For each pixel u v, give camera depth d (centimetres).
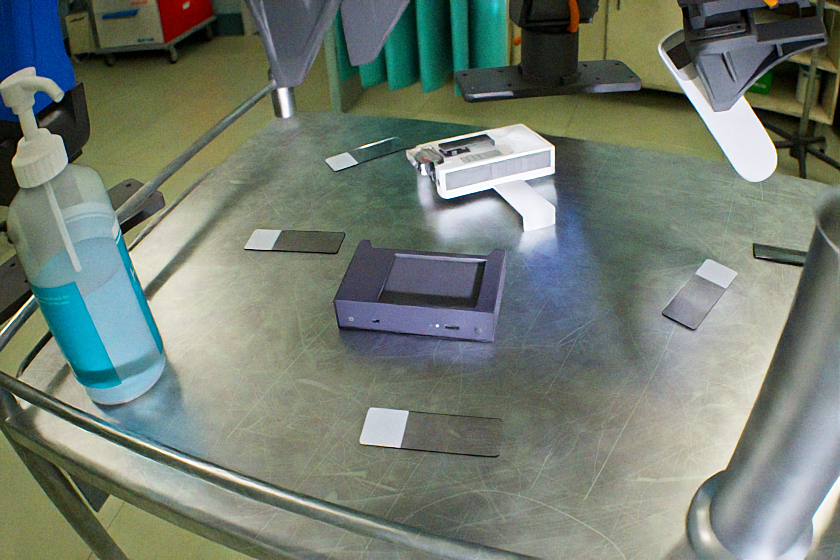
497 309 42.2
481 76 71.5
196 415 38.1
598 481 33.5
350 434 36.8
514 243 49.5
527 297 44.9
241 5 354.3
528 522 32.0
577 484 33.5
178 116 282.4
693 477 33.1
